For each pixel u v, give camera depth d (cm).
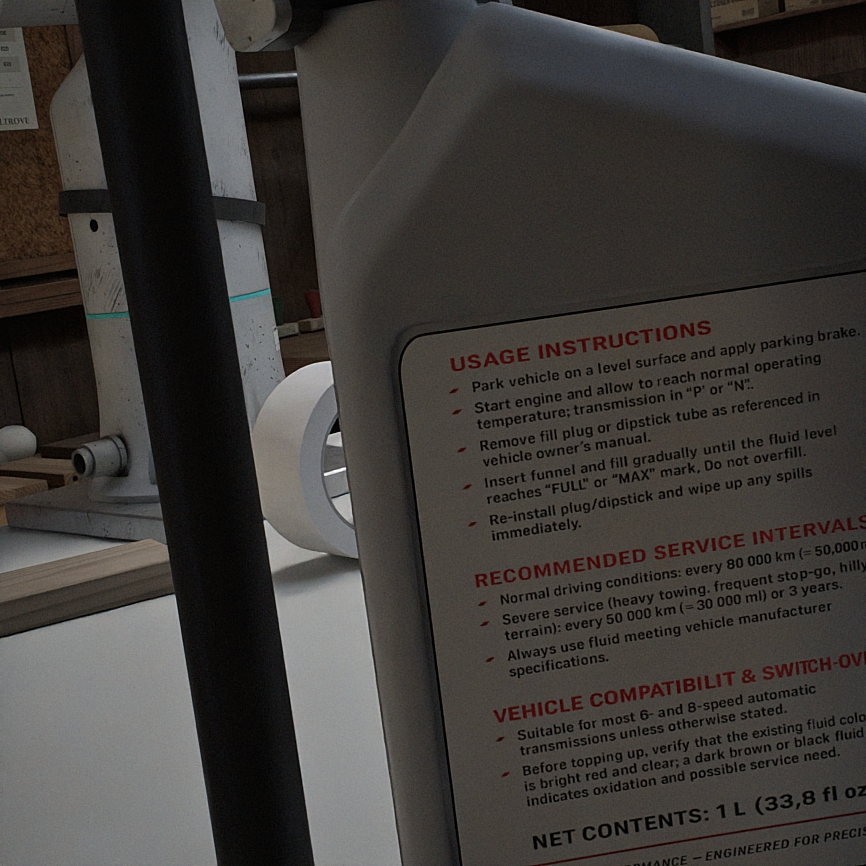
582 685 36.5
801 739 37.2
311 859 29.9
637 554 36.1
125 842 51.8
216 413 28.0
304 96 36.3
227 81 102.1
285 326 256.9
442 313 34.8
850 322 35.8
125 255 27.7
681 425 35.8
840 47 485.4
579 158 34.6
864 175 35.3
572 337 35.2
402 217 34.4
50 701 68.1
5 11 97.1
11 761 61.2
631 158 34.7
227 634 28.5
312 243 272.0
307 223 271.2
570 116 34.4
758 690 36.9
